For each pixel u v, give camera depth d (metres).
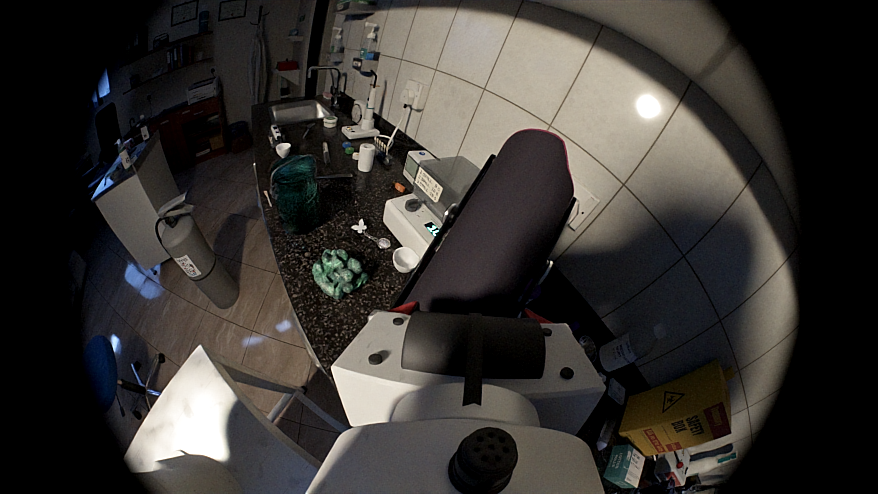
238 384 0.691
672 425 0.170
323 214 0.457
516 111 0.420
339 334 0.313
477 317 0.089
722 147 0.115
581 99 0.303
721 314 0.167
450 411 0.052
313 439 0.689
